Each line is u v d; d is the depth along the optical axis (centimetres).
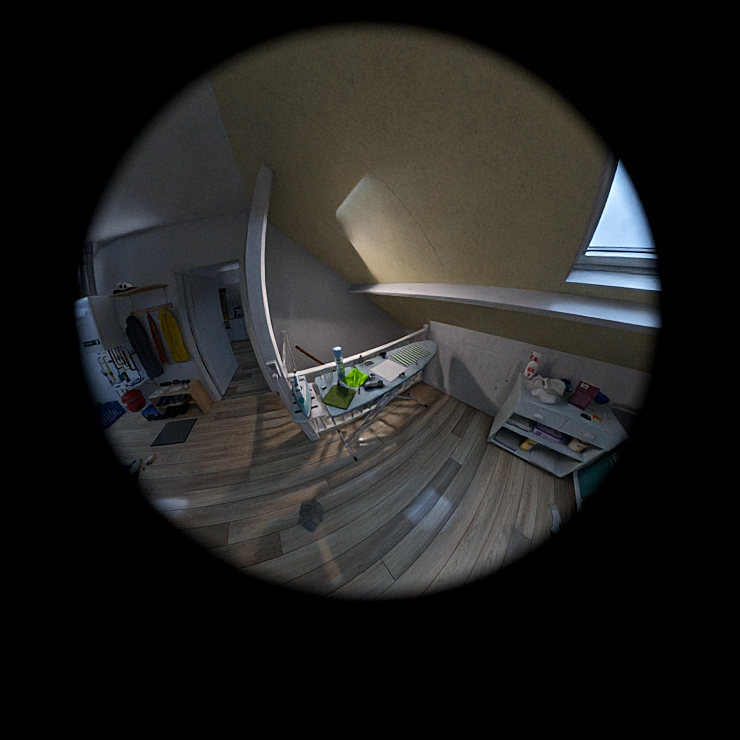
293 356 162.5
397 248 75.2
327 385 72.7
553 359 36.6
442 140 13.2
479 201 23.9
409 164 25.1
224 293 293.8
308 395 58.4
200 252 67.1
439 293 79.0
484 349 97.4
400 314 207.4
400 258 83.1
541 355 46.5
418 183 30.9
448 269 65.5
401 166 27.0
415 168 25.7
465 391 113.9
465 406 107.4
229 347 168.2
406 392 157.9
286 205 72.6
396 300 160.7
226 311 306.1
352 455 71.5
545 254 17.9
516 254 28.2
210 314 121.2
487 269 45.8
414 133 14.3
